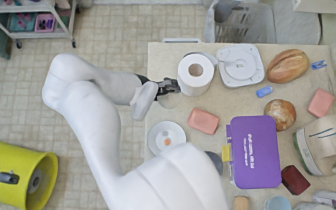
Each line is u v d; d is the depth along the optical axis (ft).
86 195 5.633
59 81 1.561
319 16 3.503
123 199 0.835
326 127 2.289
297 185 2.606
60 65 1.547
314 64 3.104
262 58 3.142
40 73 6.358
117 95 1.904
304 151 2.646
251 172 2.408
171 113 2.980
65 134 5.974
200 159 0.901
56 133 5.981
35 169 4.937
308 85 3.051
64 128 6.010
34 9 5.143
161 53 3.167
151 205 0.808
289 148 2.868
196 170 0.875
